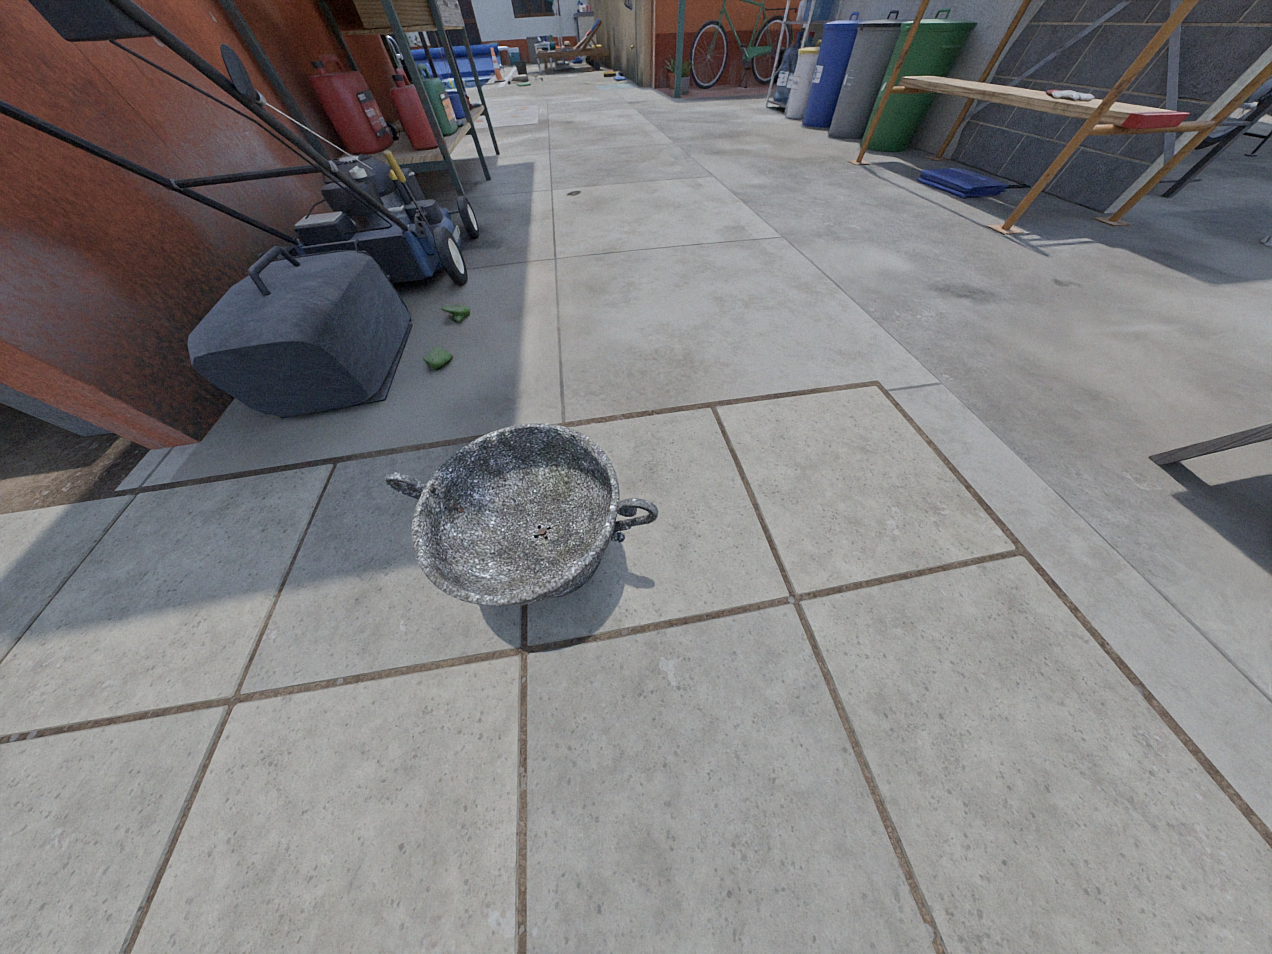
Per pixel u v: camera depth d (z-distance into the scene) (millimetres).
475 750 471
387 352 943
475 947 366
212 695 515
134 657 549
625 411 863
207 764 468
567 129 3200
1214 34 1250
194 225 904
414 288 1307
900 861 397
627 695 505
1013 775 435
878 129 2343
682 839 413
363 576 624
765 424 818
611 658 535
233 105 1061
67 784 453
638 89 5037
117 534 691
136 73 814
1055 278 1236
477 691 513
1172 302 1124
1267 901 361
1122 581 581
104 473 799
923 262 1328
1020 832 404
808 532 651
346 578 623
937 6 2151
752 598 583
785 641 542
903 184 1939
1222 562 594
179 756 470
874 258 1354
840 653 528
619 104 4117
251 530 688
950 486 702
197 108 949
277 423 882
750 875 392
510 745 473
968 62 2047
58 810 437
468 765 461
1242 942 346
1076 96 1309
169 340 814
